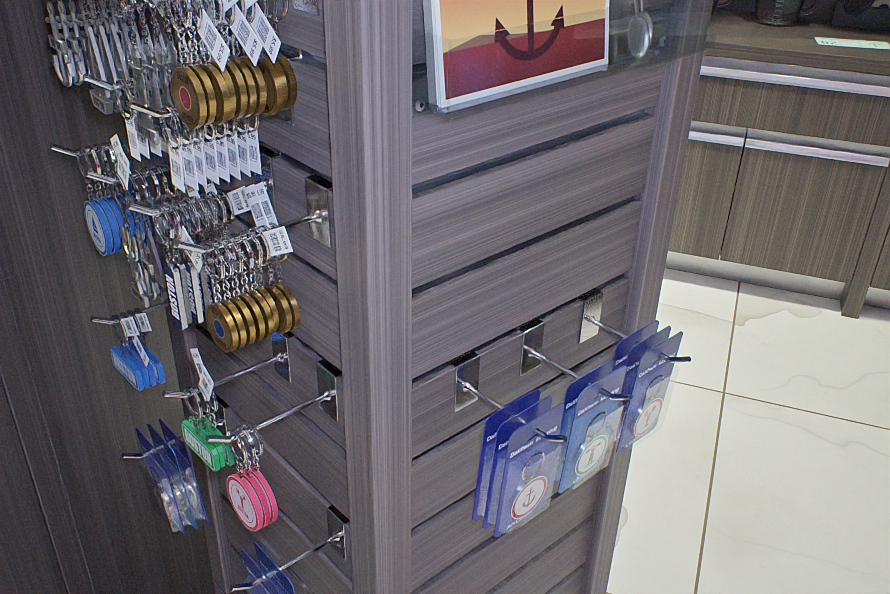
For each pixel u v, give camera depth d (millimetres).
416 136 520
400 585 694
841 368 1886
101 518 921
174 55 519
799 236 2017
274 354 696
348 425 615
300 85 532
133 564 996
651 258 754
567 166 635
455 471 702
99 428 888
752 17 2088
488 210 594
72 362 829
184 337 822
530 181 613
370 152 484
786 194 1980
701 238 2105
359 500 643
